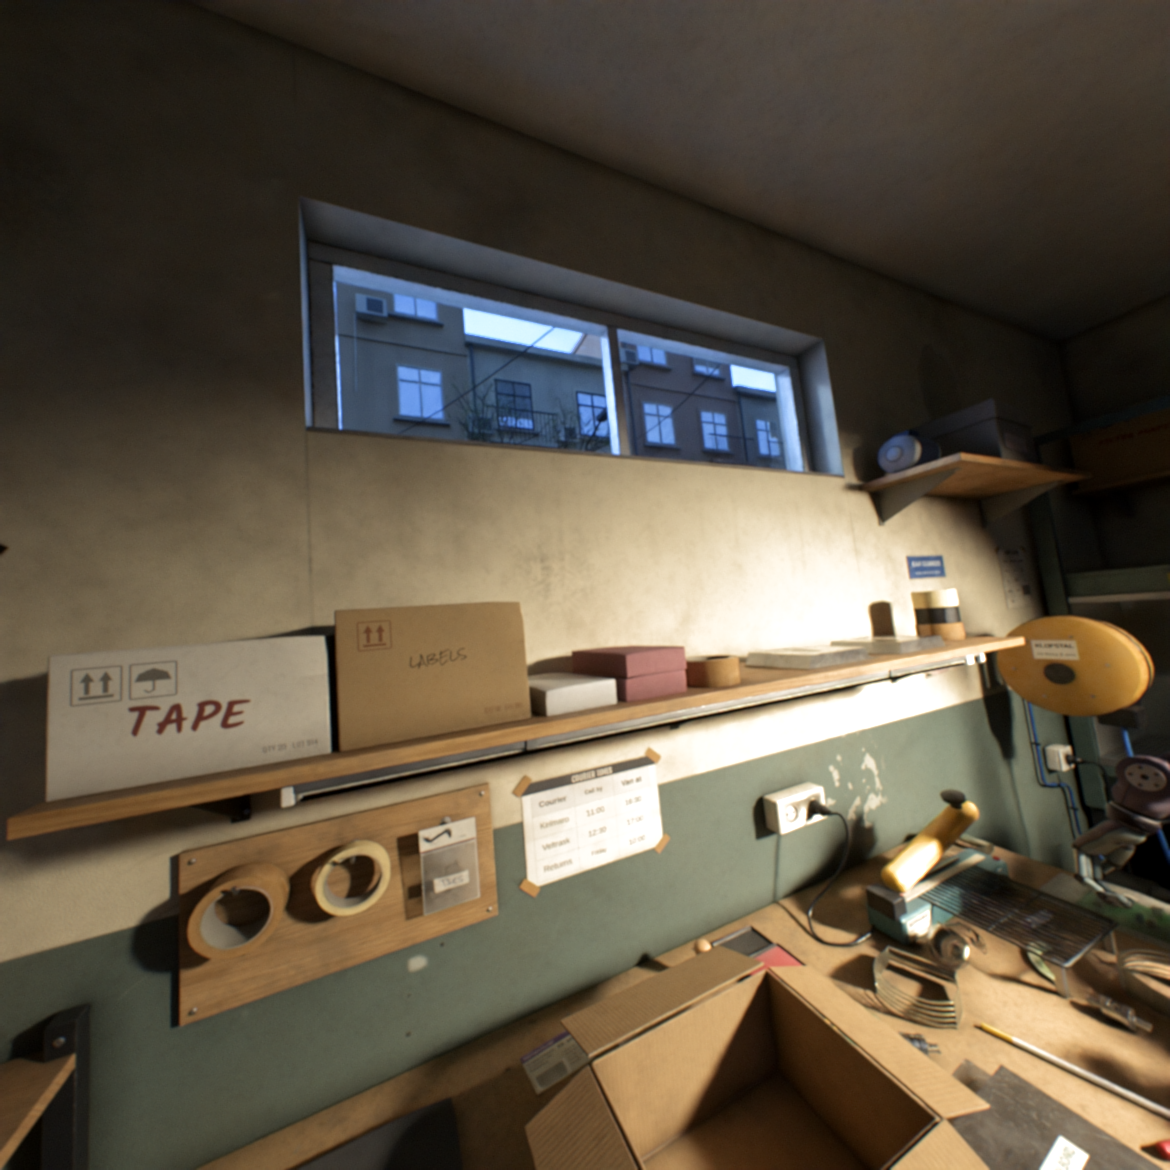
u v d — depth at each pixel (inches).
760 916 39.65
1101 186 51.33
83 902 23.48
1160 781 30.33
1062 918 33.46
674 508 42.54
